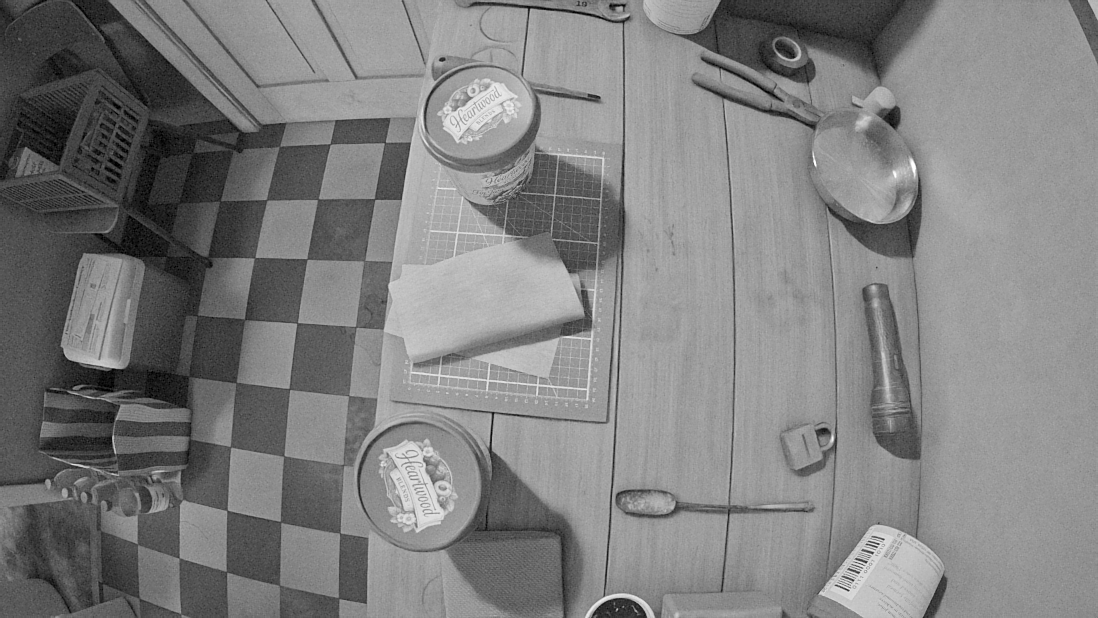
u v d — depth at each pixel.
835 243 0.510
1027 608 0.275
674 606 0.409
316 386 1.369
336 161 1.495
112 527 1.287
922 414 0.475
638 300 0.502
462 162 0.410
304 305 1.412
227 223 1.467
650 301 0.501
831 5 0.510
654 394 0.485
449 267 0.486
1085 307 0.264
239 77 1.246
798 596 0.444
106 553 1.269
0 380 0.908
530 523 0.464
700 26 0.548
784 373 0.486
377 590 0.453
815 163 0.483
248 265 1.439
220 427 1.349
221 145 1.403
